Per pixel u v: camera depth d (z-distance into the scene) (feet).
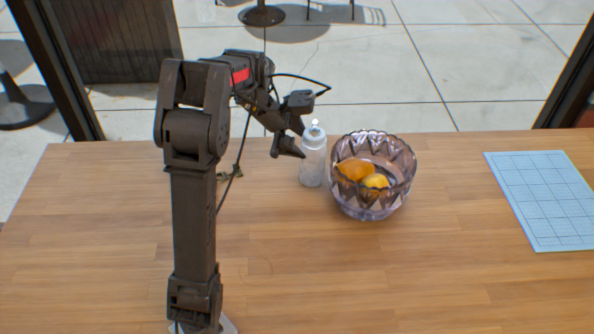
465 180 3.216
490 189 3.153
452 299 2.512
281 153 2.833
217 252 2.726
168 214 2.941
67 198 3.030
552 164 3.343
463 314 2.444
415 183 3.187
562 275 2.634
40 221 2.878
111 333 2.333
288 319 2.412
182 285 1.985
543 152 3.443
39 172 3.211
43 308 2.429
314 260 2.694
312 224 2.899
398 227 2.890
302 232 2.849
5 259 2.657
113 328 2.354
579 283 2.594
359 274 2.626
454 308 2.471
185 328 2.113
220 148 1.732
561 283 2.593
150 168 3.259
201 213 1.825
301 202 3.038
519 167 3.312
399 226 2.896
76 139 4.209
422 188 3.151
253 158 3.355
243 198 3.056
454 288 2.564
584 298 2.521
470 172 3.278
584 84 4.072
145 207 2.983
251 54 2.287
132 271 2.616
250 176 3.214
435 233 2.858
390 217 2.951
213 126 1.660
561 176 3.248
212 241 1.985
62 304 2.449
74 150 3.392
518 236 2.847
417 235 2.844
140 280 2.572
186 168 1.748
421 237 2.833
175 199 1.818
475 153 3.435
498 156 3.400
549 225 2.905
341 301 2.495
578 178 3.235
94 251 2.714
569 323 2.407
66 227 2.846
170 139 1.688
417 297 2.519
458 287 2.569
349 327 2.382
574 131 3.659
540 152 3.442
